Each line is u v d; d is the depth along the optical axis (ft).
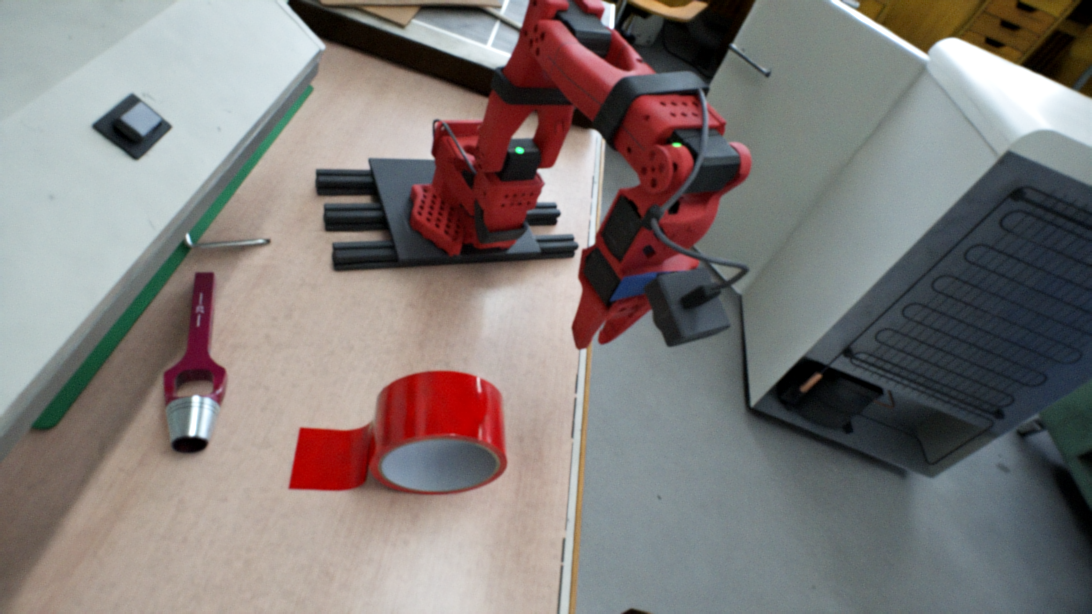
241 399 1.428
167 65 1.023
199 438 1.313
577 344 1.386
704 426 5.116
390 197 1.921
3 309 0.716
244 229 1.766
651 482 4.589
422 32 2.574
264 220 1.812
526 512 1.461
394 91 2.481
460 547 1.359
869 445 5.326
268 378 1.483
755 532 4.582
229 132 1.080
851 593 4.491
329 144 2.135
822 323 4.589
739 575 4.306
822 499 4.991
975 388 4.543
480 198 1.632
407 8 2.644
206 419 1.284
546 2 1.236
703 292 0.946
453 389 1.267
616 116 1.082
